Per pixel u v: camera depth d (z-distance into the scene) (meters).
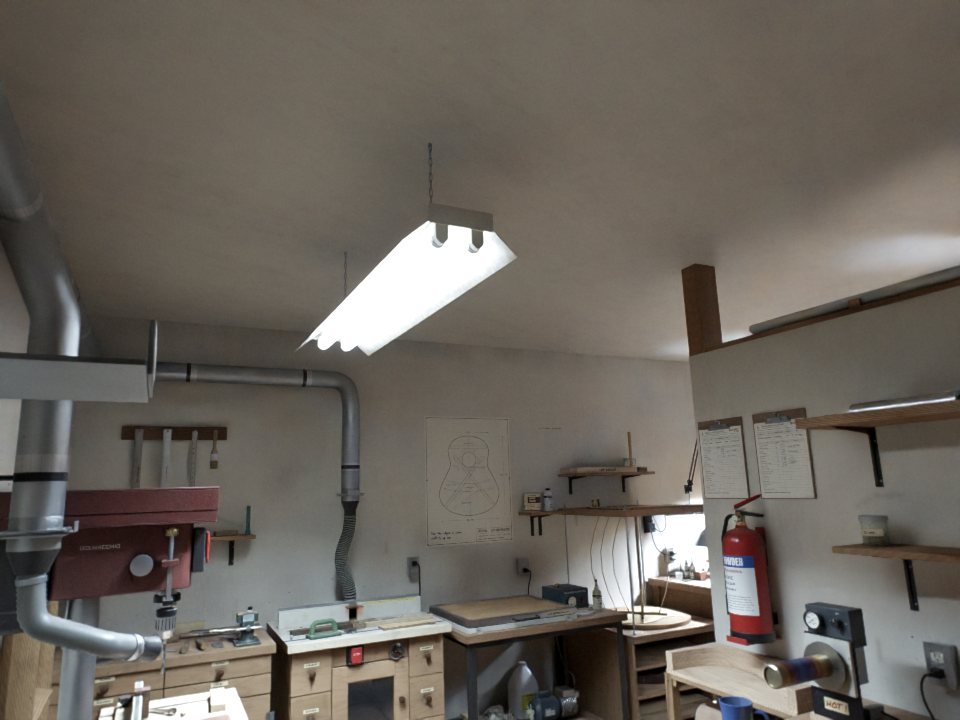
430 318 3.552
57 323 1.444
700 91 1.553
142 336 3.375
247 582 3.381
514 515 4.158
